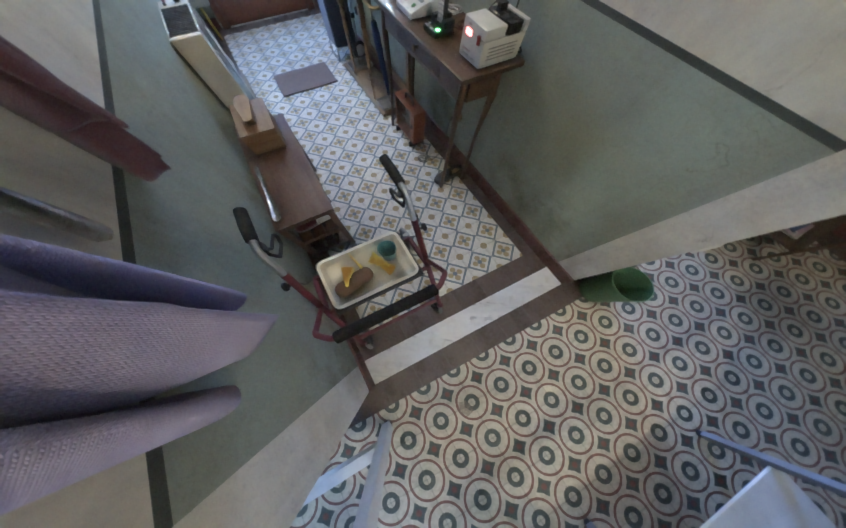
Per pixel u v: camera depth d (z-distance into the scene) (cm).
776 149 51.0
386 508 98.5
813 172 48.5
